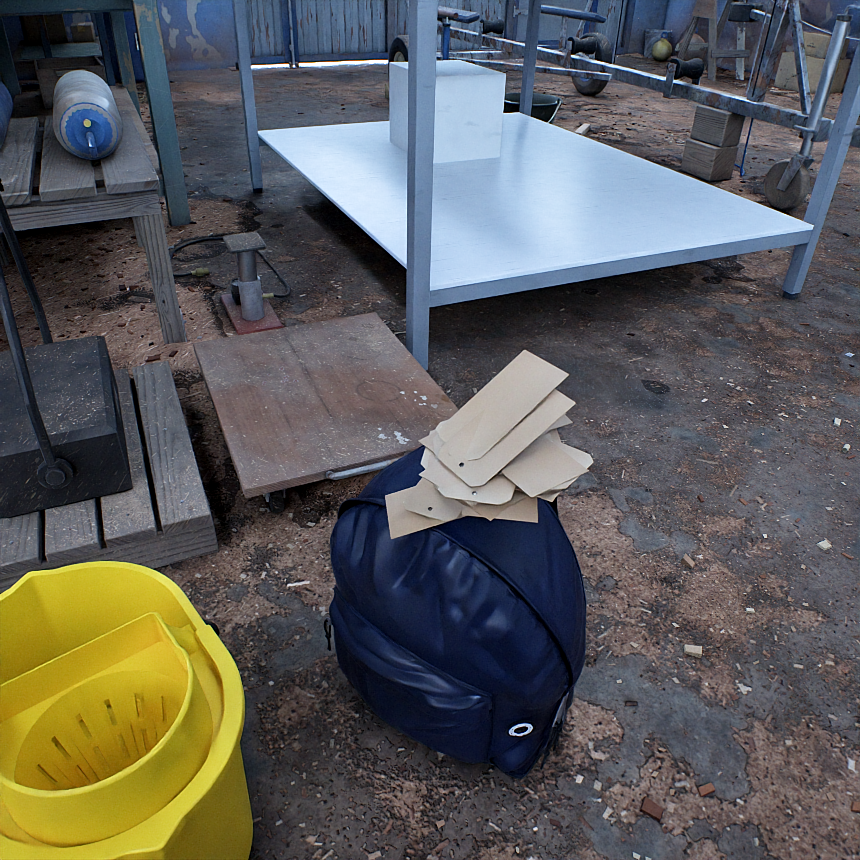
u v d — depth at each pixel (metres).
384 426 1.264
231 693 0.663
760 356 1.786
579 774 0.871
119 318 1.849
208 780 0.593
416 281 1.503
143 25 2.073
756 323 1.945
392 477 0.782
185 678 0.690
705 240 1.812
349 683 0.973
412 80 1.287
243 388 1.359
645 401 1.594
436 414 1.300
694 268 2.268
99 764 0.710
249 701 0.945
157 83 2.173
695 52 6.390
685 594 1.121
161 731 0.722
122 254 2.210
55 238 2.332
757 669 1.004
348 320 1.609
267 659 1.002
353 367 1.434
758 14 2.758
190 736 0.588
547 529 0.732
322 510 1.267
